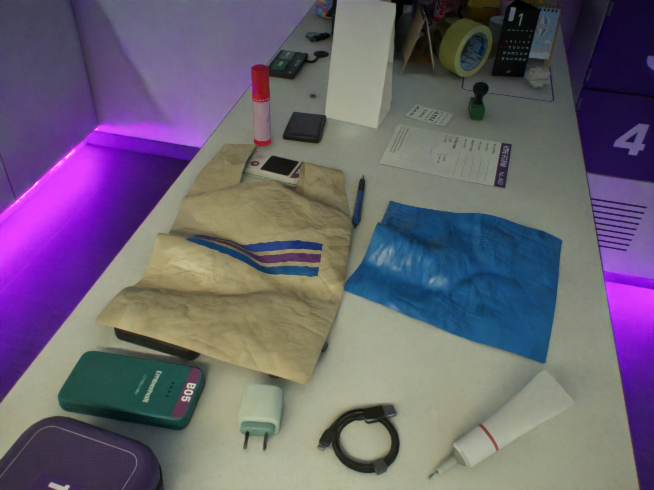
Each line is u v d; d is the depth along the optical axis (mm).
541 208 949
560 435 635
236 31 2294
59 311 1986
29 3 2149
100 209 2416
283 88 1239
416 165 1031
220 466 593
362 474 592
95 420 627
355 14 1050
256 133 1047
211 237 840
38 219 2352
